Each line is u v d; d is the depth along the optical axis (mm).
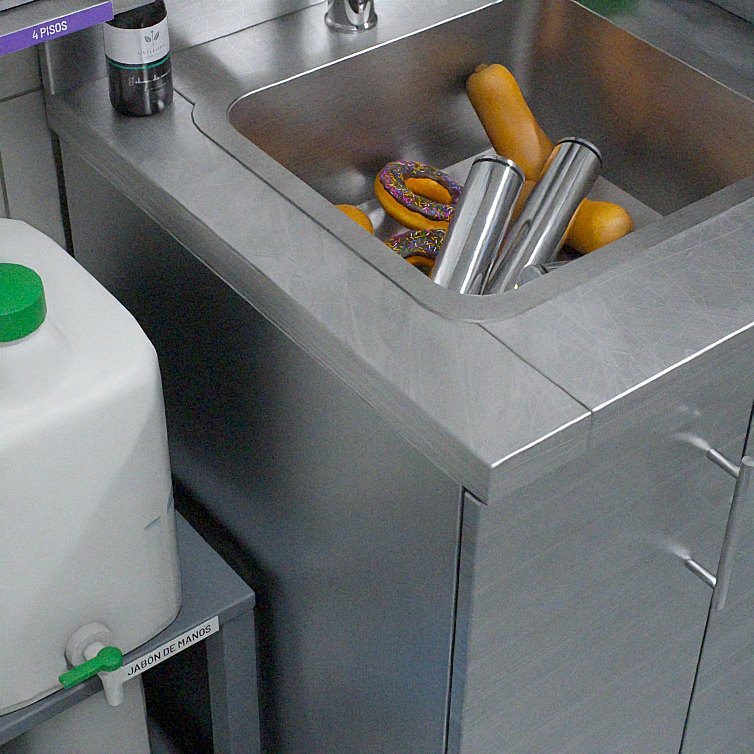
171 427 1571
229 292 1353
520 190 1501
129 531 1375
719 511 1411
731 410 1327
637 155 1652
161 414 1361
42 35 1183
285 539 1459
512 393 1188
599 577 1337
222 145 1428
